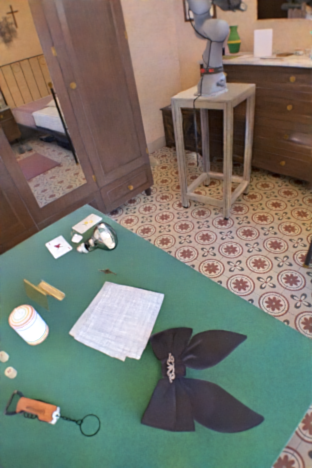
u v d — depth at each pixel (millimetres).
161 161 2796
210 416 372
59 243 749
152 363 453
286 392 383
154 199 2247
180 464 333
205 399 389
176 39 2612
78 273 648
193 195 1953
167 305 540
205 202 1913
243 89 1503
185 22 2408
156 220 2016
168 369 416
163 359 429
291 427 344
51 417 389
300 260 1516
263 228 1772
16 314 482
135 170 2029
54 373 461
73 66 1407
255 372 415
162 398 386
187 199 2036
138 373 443
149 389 420
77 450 360
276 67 1660
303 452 832
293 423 348
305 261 1448
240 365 428
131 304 544
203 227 1872
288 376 400
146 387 423
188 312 521
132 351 472
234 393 396
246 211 1939
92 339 499
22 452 361
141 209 2160
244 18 2033
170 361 426
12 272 685
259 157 2157
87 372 455
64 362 475
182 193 1995
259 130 2022
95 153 1729
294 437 878
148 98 2684
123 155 1896
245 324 483
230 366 429
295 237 1663
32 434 382
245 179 2012
